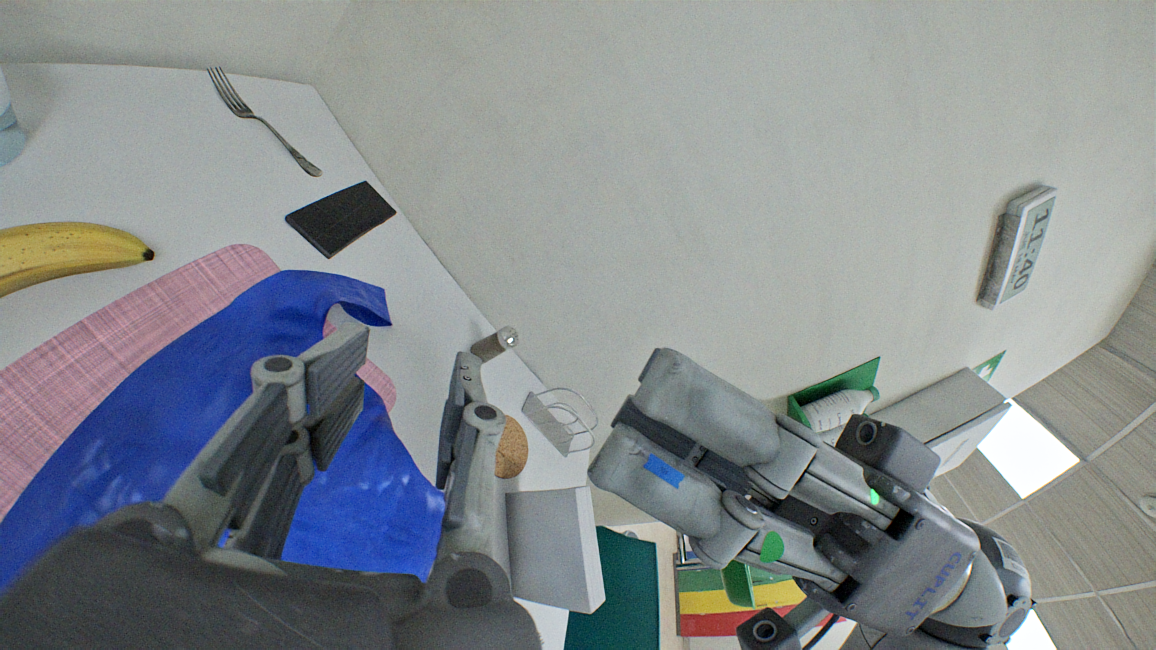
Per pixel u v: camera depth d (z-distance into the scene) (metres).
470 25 0.184
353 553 0.128
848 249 0.266
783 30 0.143
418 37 0.189
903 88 0.128
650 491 0.066
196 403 0.081
